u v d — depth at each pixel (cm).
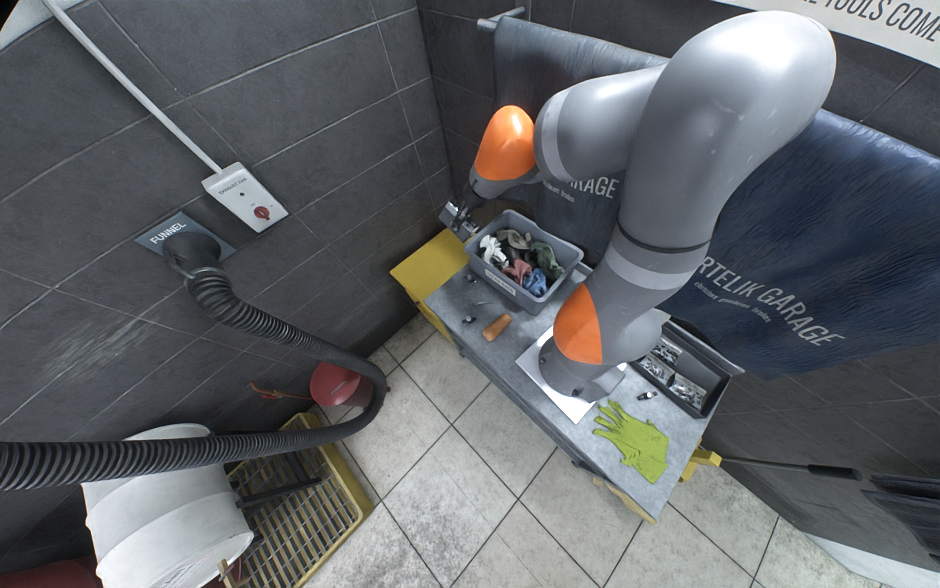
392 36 79.1
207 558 81.3
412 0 76.5
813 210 36.8
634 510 120.3
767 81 16.3
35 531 79.6
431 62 91.1
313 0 61.3
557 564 128.6
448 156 126.3
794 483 106.1
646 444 76.9
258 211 74.5
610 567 126.9
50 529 84.0
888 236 32.8
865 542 96.4
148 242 64.7
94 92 45.4
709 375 85.7
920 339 36.0
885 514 80.3
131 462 48.0
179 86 54.1
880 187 30.1
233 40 55.9
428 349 186.4
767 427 96.2
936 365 47.4
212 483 92.2
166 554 70.7
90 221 55.4
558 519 137.5
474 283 107.6
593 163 35.2
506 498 143.1
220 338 97.5
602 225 68.3
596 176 38.6
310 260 106.9
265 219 79.2
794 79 16.5
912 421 57.1
